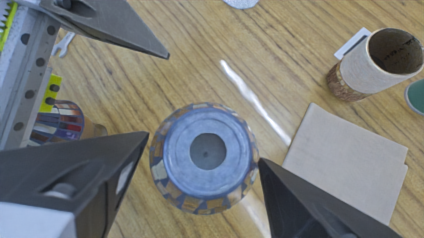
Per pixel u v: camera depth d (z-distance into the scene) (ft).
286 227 0.238
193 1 1.330
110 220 0.213
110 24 0.338
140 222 0.990
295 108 1.097
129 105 1.159
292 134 1.061
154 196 1.018
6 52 0.335
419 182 0.965
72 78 1.228
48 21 0.356
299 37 1.212
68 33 1.297
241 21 1.266
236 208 0.982
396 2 1.238
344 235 0.179
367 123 1.054
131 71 1.217
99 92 1.192
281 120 1.084
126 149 0.239
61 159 0.181
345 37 1.194
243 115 1.104
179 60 1.218
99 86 1.202
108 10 0.335
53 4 0.311
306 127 1.030
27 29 0.345
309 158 1.008
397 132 1.033
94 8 0.328
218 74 1.178
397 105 1.070
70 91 1.205
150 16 1.317
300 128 1.034
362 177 0.973
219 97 1.140
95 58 1.256
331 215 0.215
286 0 1.289
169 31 1.278
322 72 1.144
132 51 1.254
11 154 0.169
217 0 1.321
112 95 1.182
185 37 1.259
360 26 1.208
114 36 0.341
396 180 0.967
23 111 0.364
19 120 0.362
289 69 1.161
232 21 1.270
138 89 1.182
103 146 0.231
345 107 1.083
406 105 1.067
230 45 1.225
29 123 0.425
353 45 1.176
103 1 0.331
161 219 0.988
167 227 0.977
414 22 1.194
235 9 1.293
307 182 0.290
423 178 0.969
